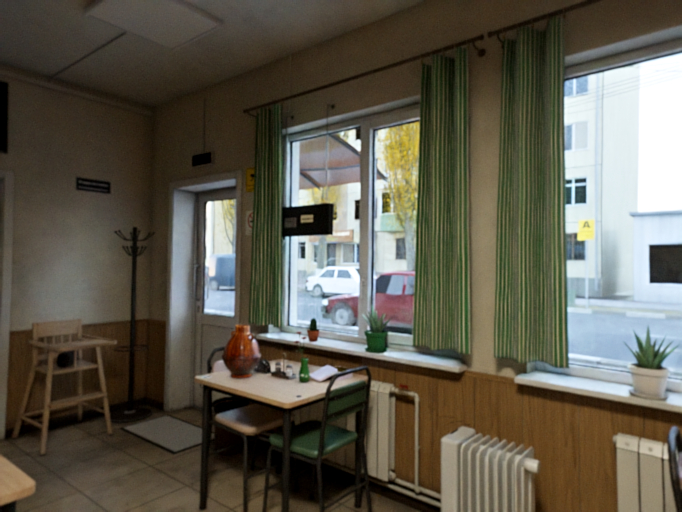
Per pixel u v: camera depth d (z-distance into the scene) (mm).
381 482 2843
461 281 2451
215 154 4086
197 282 4653
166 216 4567
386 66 2812
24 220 3914
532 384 2251
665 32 2071
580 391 2121
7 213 3815
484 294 2514
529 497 2077
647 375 1962
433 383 2687
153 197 4729
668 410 1998
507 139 2383
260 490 2939
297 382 2637
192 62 3691
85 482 3052
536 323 2279
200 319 4604
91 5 2897
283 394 2395
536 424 2328
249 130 3801
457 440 2160
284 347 3472
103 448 3592
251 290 3550
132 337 4340
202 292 4604
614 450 2119
